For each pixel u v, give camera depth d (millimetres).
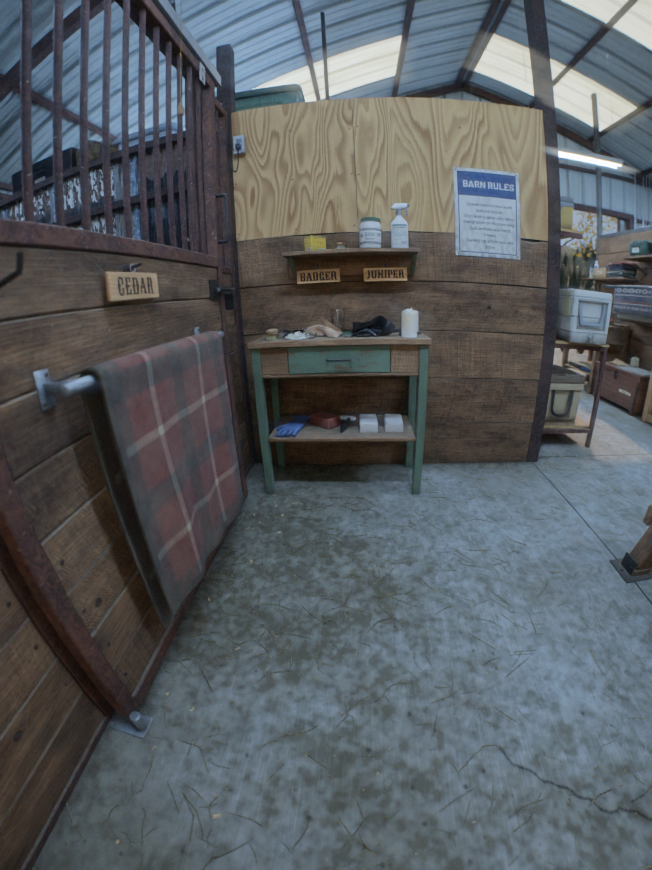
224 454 1248
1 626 501
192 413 1023
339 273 1830
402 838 496
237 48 2369
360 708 833
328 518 1754
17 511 510
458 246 1749
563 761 582
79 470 700
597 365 3460
